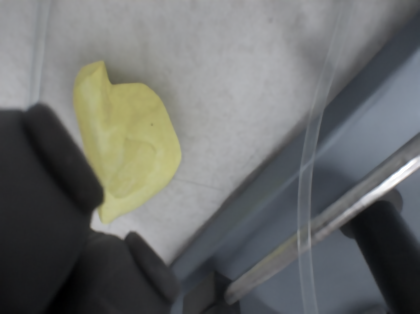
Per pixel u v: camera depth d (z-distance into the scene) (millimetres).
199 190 178
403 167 98
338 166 130
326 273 183
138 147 121
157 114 120
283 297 201
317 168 131
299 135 142
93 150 123
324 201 144
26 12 118
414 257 108
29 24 121
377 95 110
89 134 120
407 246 112
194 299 166
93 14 119
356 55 128
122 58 130
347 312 214
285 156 145
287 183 137
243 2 116
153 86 138
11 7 117
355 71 132
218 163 165
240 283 146
